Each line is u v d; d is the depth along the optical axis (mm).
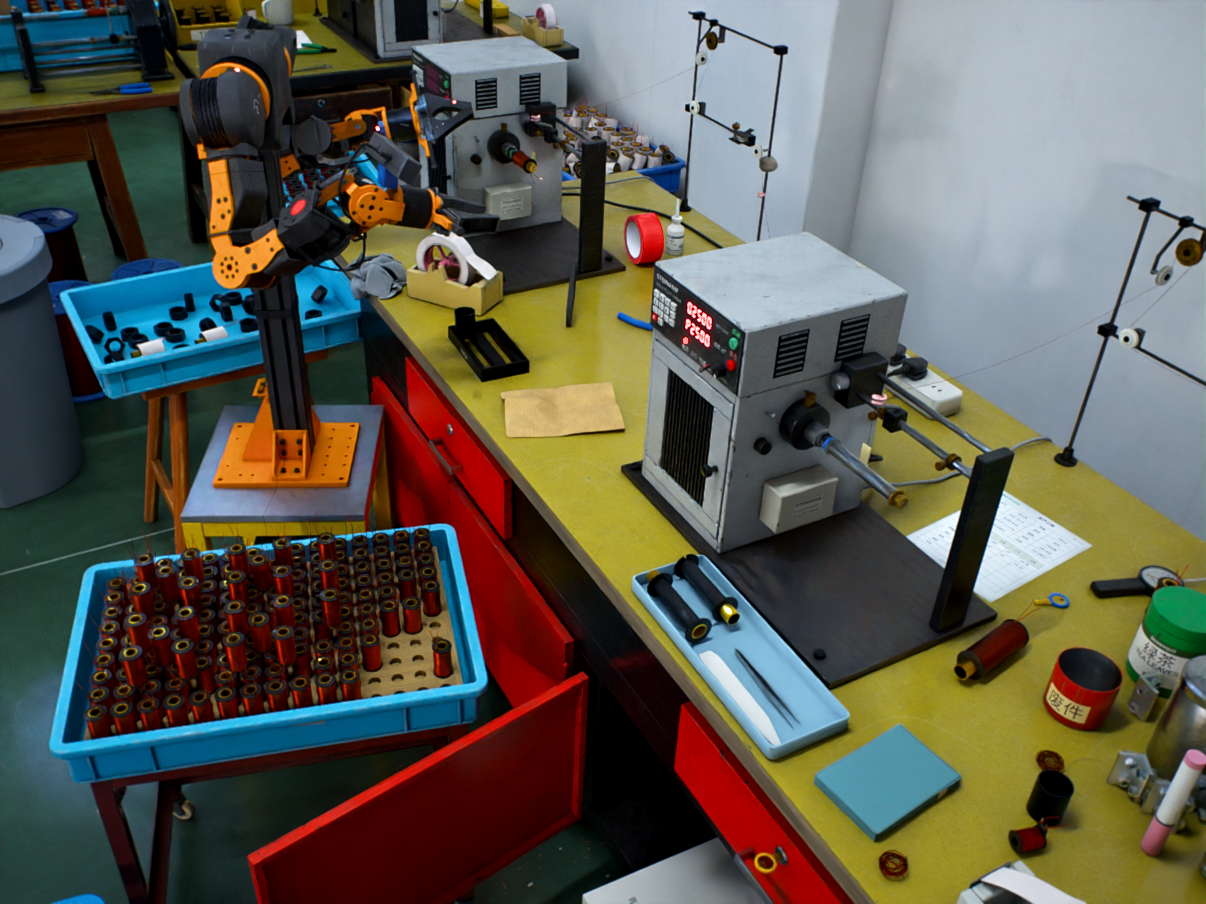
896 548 1439
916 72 2462
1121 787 1145
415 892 1611
